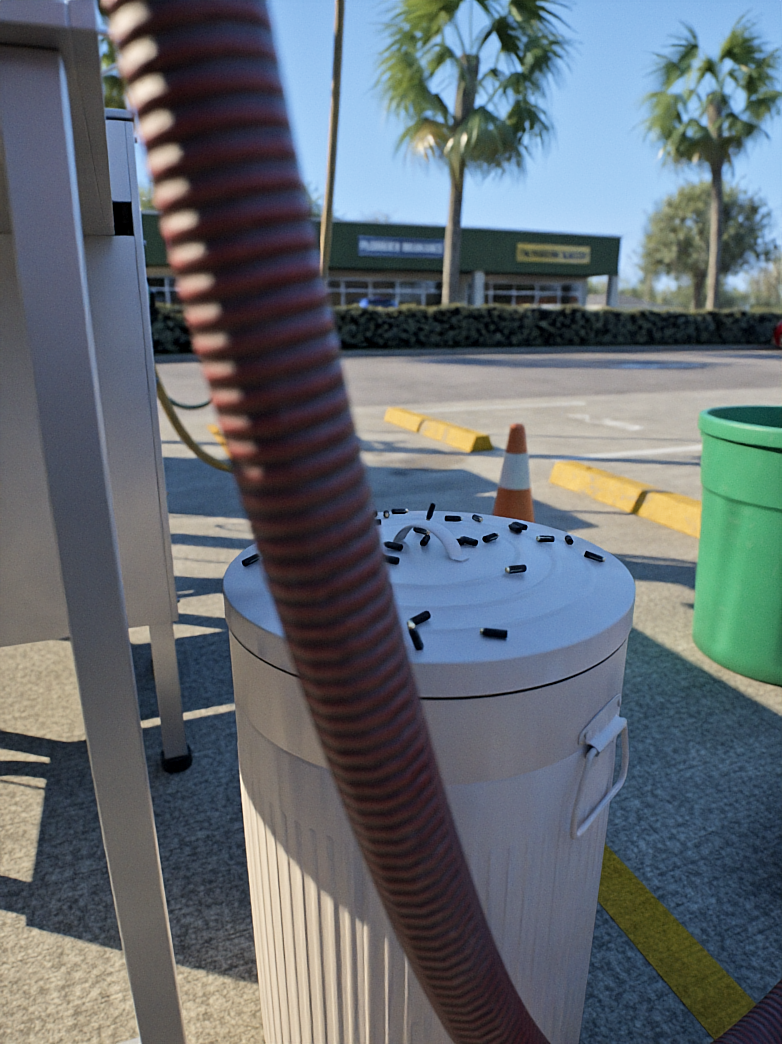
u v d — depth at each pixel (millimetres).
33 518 998
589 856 505
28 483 983
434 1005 311
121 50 160
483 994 300
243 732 508
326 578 206
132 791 401
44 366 325
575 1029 583
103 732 385
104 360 977
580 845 488
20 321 925
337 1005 497
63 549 351
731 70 20420
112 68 4128
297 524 199
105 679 378
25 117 296
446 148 15339
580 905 515
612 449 4224
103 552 359
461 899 278
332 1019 506
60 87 298
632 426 5138
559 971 513
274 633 433
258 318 177
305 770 449
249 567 541
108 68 4119
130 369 994
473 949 290
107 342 973
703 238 47937
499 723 414
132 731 392
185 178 164
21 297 315
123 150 915
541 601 464
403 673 233
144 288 972
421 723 248
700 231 48098
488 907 454
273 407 185
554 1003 522
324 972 495
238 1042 739
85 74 326
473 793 425
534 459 3922
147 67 156
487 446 4176
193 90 156
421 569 506
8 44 287
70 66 315
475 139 15082
